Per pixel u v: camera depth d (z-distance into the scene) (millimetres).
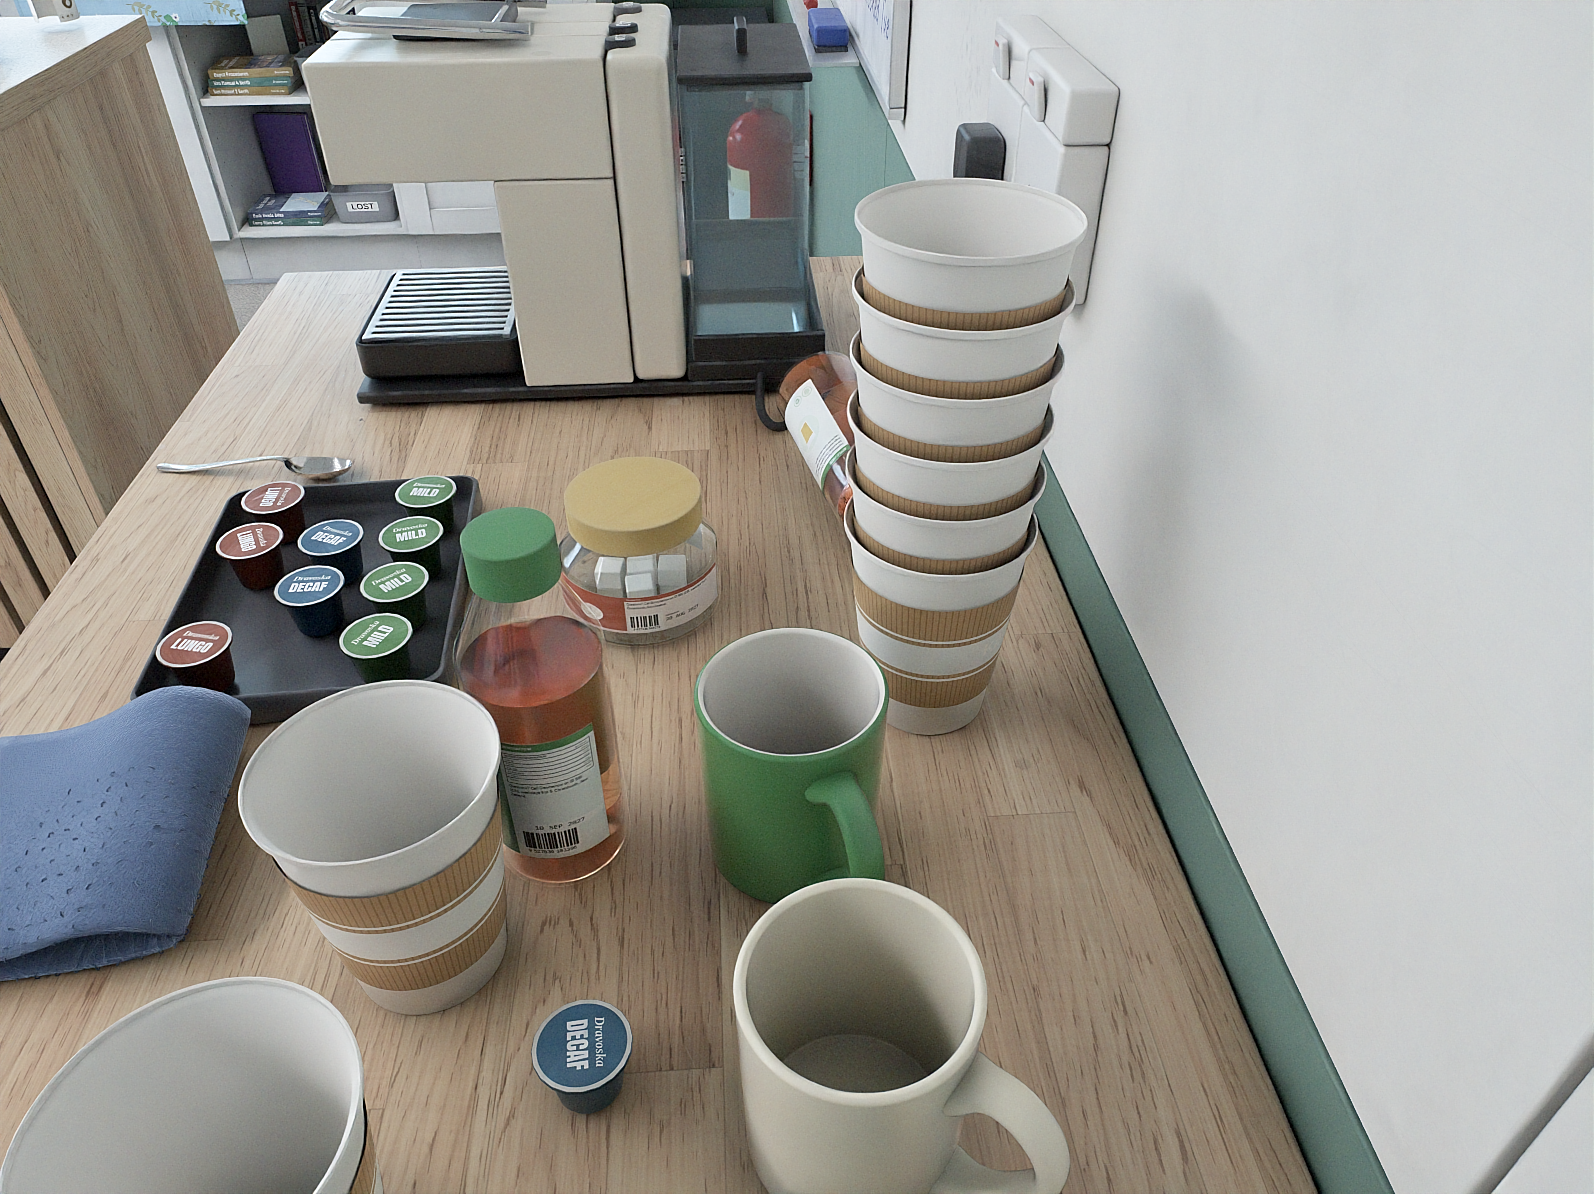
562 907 492
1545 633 277
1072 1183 399
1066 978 463
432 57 707
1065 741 570
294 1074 356
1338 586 371
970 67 863
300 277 1042
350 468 763
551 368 832
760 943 371
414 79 706
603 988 460
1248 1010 452
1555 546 272
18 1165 298
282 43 3129
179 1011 335
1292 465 398
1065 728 577
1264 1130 413
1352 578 362
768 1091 343
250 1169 374
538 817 467
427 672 608
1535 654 281
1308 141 377
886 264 428
